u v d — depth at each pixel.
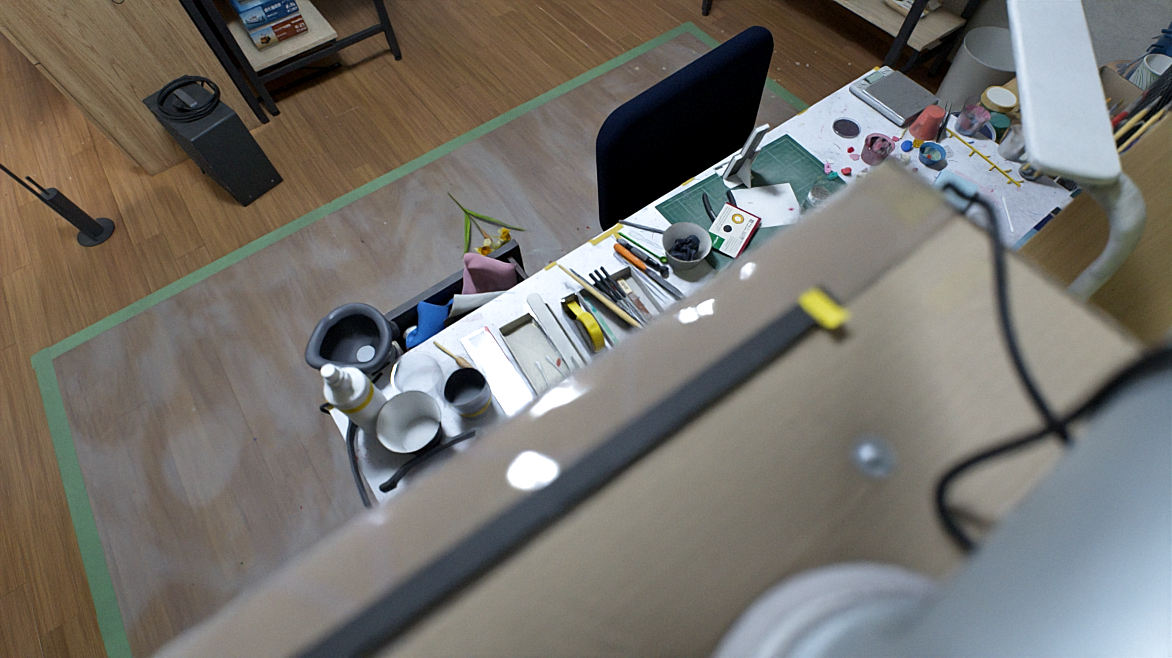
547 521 0.198
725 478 0.206
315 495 1.370
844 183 0.904
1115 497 0.109
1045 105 0.453
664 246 0.820
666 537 0.196
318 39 1.946
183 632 1.225
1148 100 0.920
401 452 0.642
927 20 1.864
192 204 1.847
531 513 0.197
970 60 1.724
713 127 1.054
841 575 0.186
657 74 2.114
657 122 0.930
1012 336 0.226
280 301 1.650
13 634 1.226
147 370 1.547
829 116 0.984
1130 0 1.528
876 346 0.230
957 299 0.241
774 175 0.915
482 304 0.813
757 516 0.199
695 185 0.908
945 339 0.231
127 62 1.635
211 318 1.626
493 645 0.181
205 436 1.449
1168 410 0.121
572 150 1.926
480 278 0.886
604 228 1.081
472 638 0.182
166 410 1.487
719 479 0.205
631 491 0.204
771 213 0.875
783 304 0.241
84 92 1.621
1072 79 0.469
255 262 1.723
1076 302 0.238
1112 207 0.430
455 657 0.179
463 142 1.956
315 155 1.944
